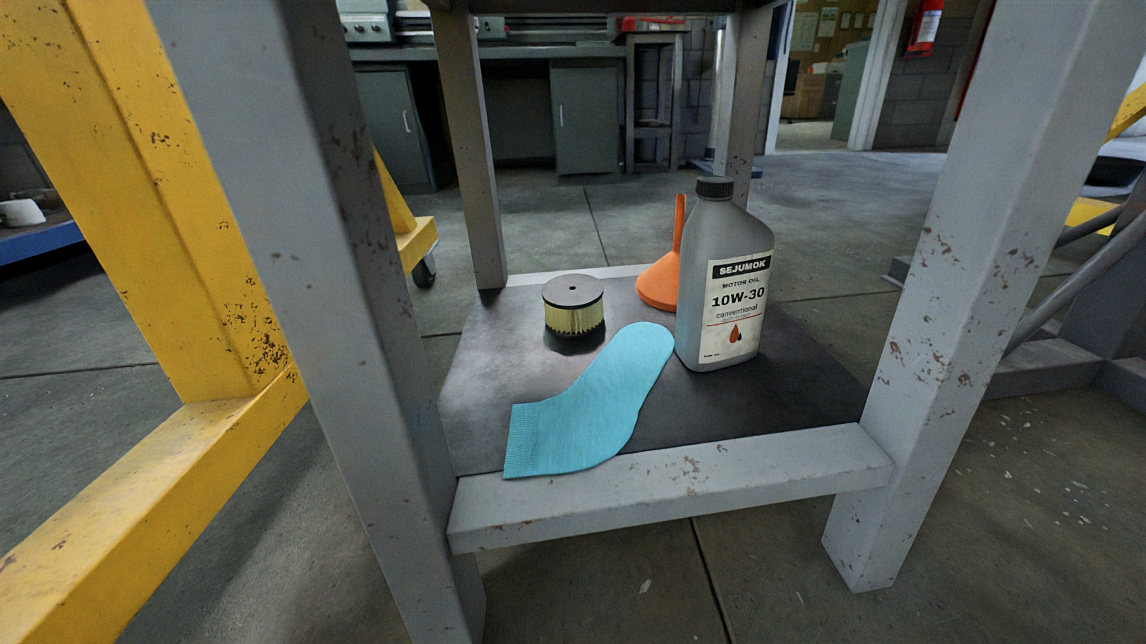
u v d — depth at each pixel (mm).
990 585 389
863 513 361
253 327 412
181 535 324
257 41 147
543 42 1980
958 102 2972
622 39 2215
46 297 1037
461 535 280
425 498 253
